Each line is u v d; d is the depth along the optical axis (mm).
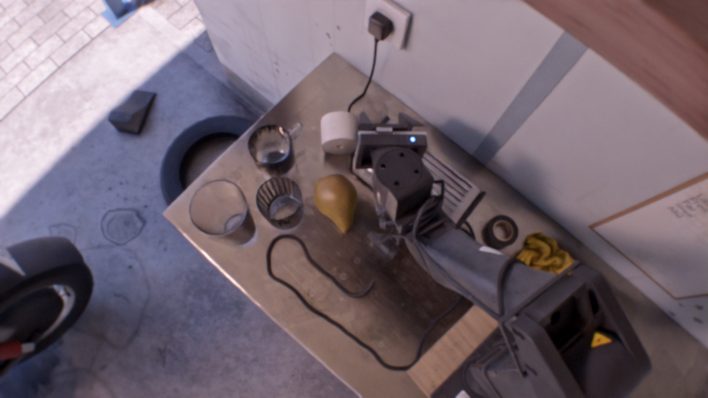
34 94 1578
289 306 700
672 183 512
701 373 703
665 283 666
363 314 704
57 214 1426
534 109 598
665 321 732
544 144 644
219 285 1393
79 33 1688
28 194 1441
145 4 1755
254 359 1325
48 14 1715
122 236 1421
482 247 432
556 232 776
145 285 1373
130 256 1401
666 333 725
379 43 742
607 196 628
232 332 1347
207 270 1406
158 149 1536
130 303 1350
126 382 1267
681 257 589
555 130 602
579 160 614
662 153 489
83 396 1238
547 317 306
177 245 1426
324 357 677
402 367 674
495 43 554
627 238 655
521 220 778
